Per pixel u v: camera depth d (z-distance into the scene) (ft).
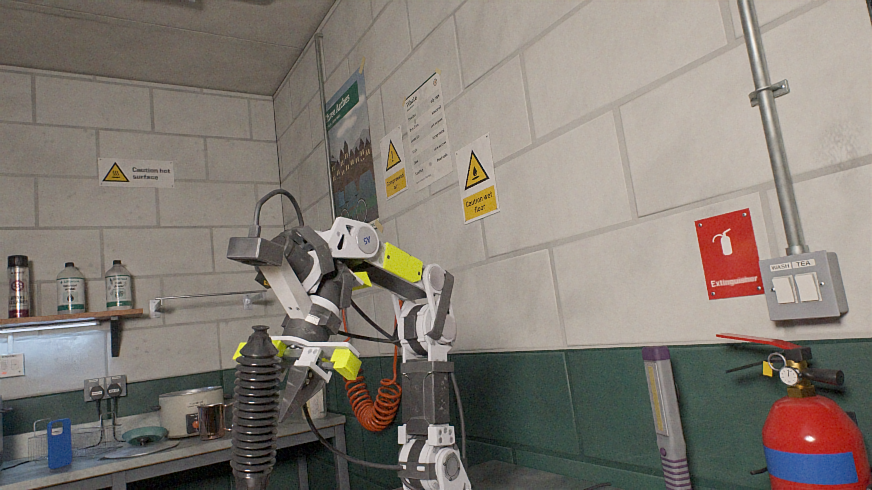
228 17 7.082
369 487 6.645
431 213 5.224
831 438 2.155
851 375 2.367
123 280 7.352
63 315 6.829
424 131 5.269
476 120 4.571
